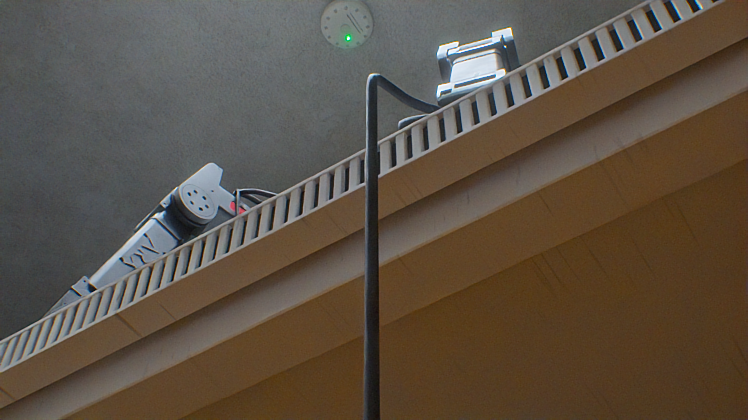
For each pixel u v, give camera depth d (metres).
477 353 0.776
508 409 0.814
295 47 2.505
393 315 0.684
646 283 0.735
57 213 2.807
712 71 0.609
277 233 0.681
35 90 2.571
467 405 0.811
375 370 0.455
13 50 2.502
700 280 0.733
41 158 2.697
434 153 0.643
